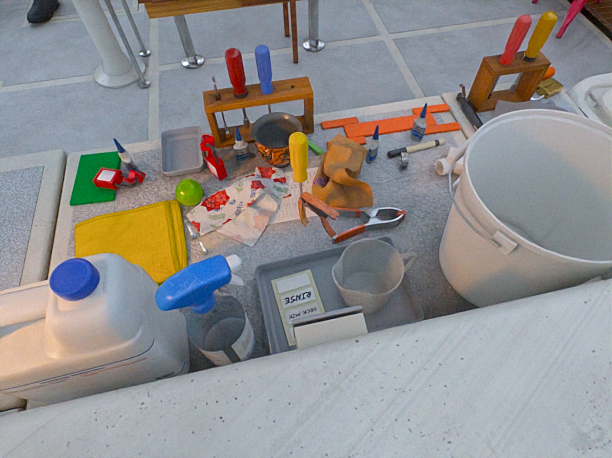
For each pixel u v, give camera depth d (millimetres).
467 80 2166
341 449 214
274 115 799
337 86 2145
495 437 217
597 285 269
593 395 229
